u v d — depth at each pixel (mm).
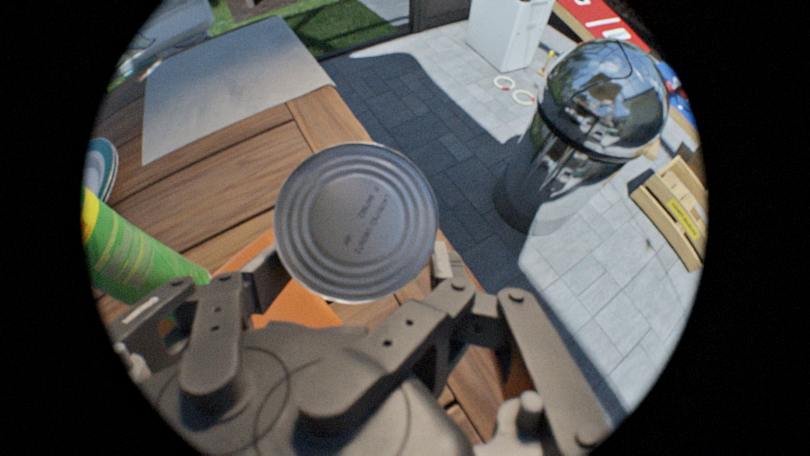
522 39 1489
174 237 320
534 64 1735
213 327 68
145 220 334
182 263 249
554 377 56
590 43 616
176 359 86
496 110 1496
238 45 550
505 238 1107
